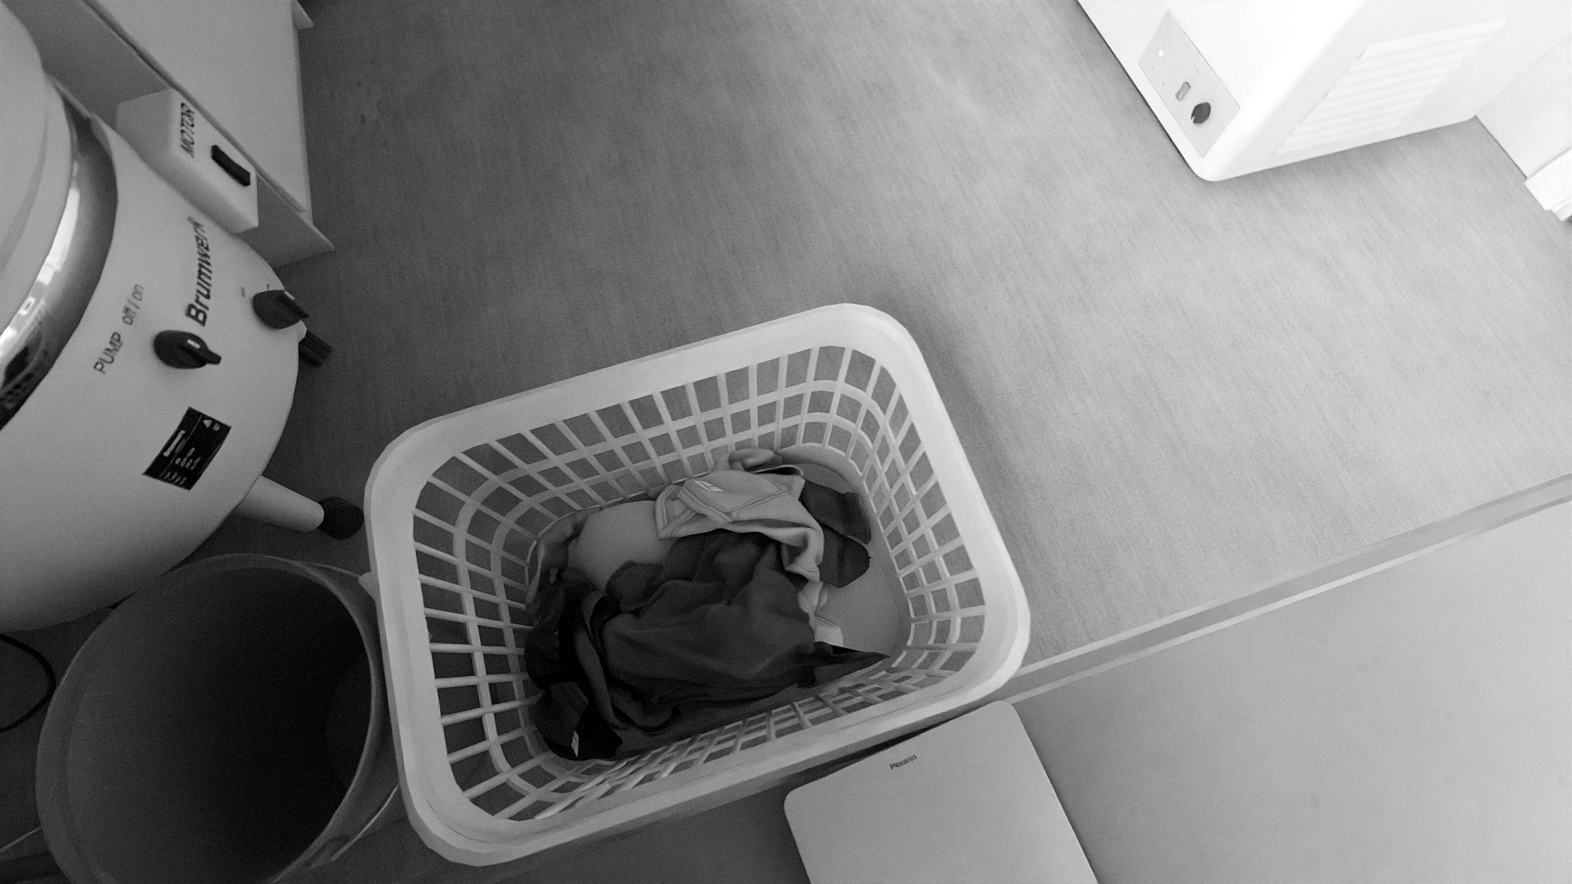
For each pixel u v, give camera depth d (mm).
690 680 528
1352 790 640
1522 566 708
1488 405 767
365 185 862
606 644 536
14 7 493
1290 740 654
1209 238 836
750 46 936
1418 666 675
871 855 602
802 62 926
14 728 655
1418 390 772
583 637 549
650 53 932
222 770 531
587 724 593
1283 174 869
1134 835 628
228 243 528
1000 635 452
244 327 511
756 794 639
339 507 679
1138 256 827
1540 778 642
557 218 844
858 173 865
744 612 487
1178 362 781
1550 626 688
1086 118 896
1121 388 771
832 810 613
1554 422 761
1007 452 746
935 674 494
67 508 418
